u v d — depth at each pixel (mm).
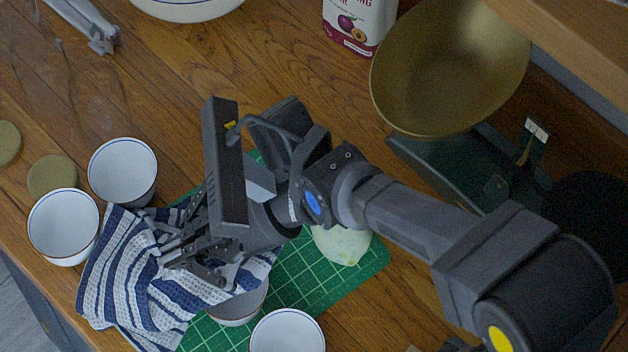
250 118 836
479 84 1098
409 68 1097
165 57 1250
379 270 1116
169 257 1020
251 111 1214
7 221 1144
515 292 621
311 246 1127
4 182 1167
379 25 1194
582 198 1039
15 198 1158
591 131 1147
